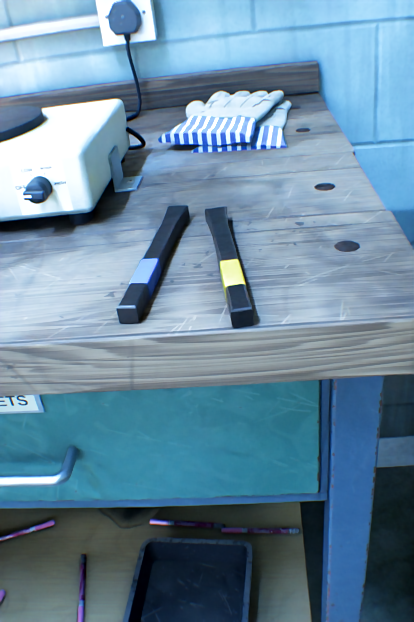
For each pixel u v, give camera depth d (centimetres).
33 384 39.9
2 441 49.7
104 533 109.4
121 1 83.8
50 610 96.4
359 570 55.9
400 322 35.6
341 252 43.9
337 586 57.6
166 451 49.1
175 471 50.3
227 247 43.7
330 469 48.7
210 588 96.6
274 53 91.7
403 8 86.7
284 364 37.8
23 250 51.4
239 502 52.7
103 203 59.2
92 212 57.4
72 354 38.3
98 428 48.1
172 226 48.3
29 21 90.8
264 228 49.2
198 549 100.0
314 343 36.8
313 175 59.2
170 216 50.2
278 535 104.6
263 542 103.7
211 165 65.8
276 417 46.3
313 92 92.8
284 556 100.7
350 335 36.3
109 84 93.9
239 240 47.7
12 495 53.5
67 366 38.9
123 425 47.7
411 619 106.3
